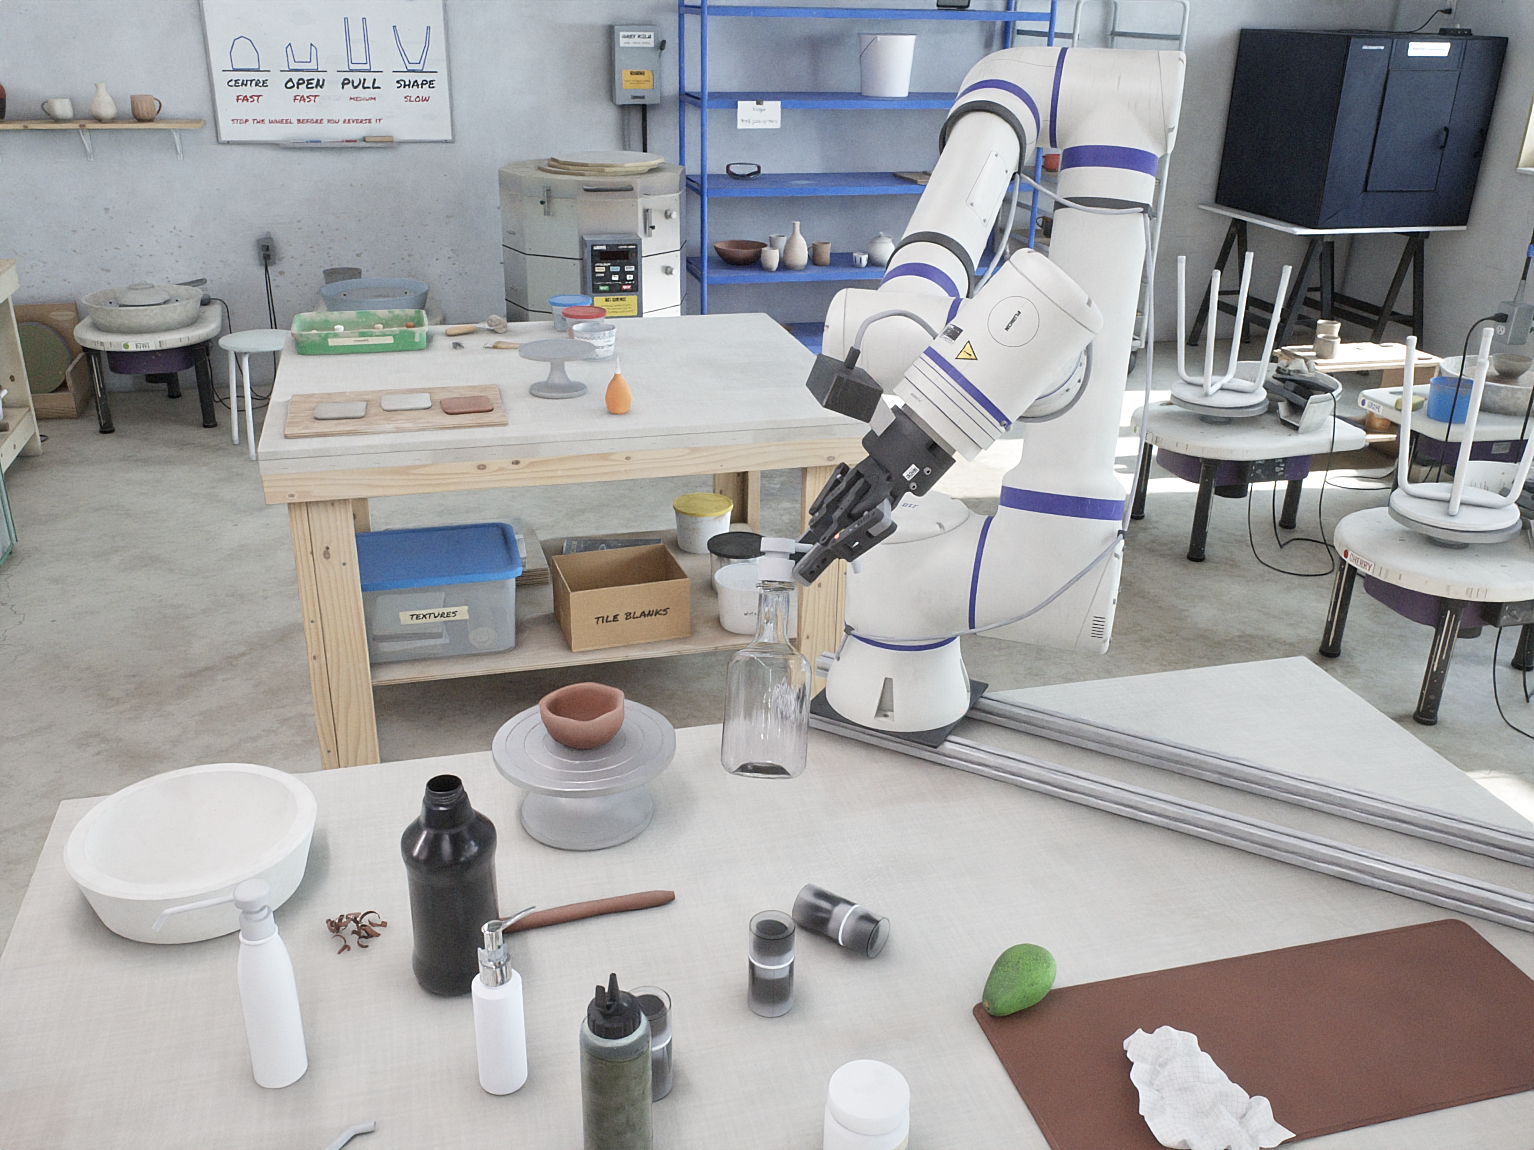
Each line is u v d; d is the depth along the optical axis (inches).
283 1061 48.24
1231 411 172.98
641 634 130.36
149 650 148.10
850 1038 51.53
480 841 51.15
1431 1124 48.16
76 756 127.73
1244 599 166.63
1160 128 63.39
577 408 119.39
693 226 254.85
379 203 238.70
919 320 46.13
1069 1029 52.10
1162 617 161.30
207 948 55.56
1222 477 176.05
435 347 138.31
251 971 46.60
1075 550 65.18
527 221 210.70
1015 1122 47.86
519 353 121.31
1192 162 276.47
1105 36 261.25
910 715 69.85
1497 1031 52.48
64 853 56.28
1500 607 134.87
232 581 165.48
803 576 46.80
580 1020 52.14
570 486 199.28
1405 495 141.28
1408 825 64.77
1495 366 189.21
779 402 122.40
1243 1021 52.70
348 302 218.09
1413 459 190.25
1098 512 65.19
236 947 55.66
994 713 73.90
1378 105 243.69
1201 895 60.20
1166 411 183.38
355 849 62.10
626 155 219.67
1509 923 58.51
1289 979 55.02
